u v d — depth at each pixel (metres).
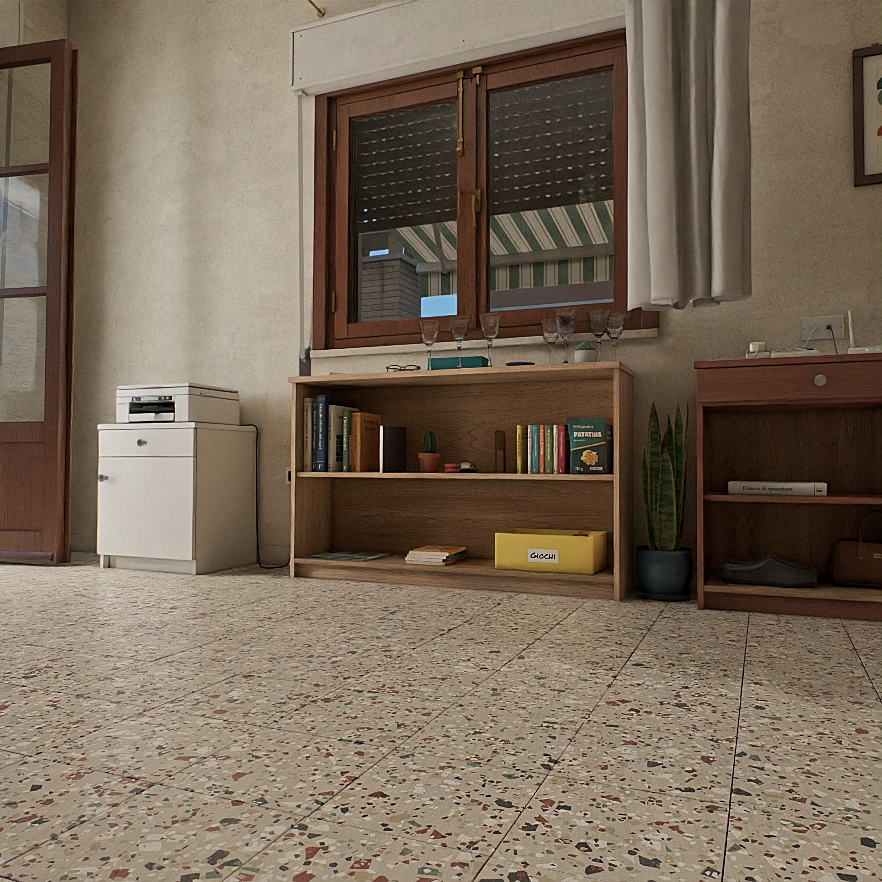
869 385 2.172
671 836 0.916
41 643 1.884
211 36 3.609
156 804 0.996
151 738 1.236
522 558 2.657
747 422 2.614
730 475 2.631
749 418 2.612
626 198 2.826
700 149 2.452
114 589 2.697
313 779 1.077
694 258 2.457
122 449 3.185
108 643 1.886
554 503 2.873
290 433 3.372
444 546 2.998
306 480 3.074
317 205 3.333
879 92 2.492
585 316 2.875
